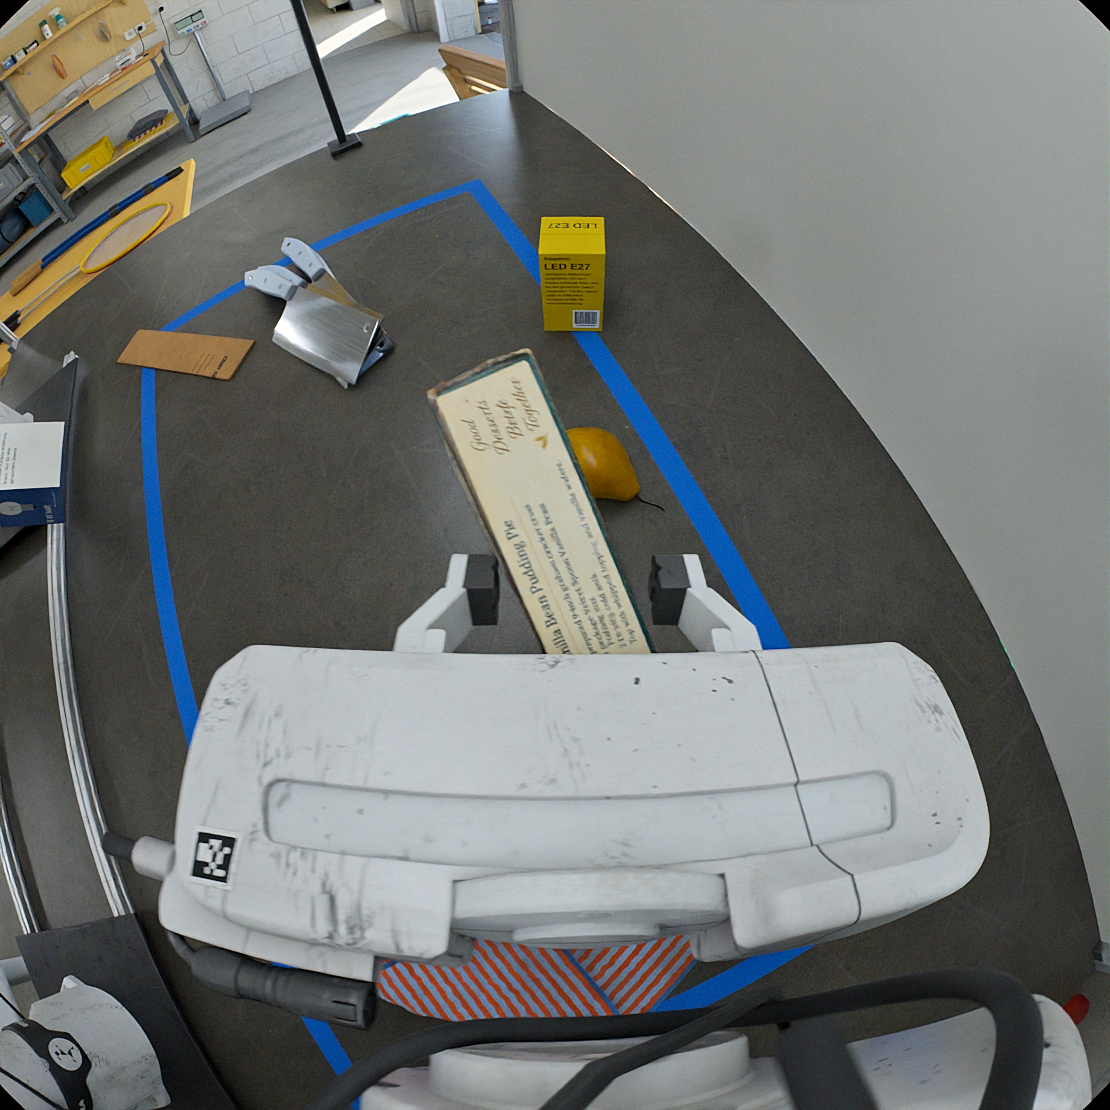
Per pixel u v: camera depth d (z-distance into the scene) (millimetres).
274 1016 342
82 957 323
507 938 106
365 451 532
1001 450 359
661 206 653
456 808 104
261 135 2404
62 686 436
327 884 87
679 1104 50
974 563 441
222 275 662
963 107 218
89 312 683
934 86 227
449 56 1025
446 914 84
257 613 478
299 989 78
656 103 534
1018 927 327
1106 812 306
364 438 538
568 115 738
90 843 377
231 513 517
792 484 500
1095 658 310
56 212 2320
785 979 347
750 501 496
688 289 592
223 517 516
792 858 90
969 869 76
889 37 226
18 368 663
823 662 126
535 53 691
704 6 353
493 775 107
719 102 443
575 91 672
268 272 583
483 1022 72
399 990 346
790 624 455
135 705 449
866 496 493
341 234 666
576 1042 88
